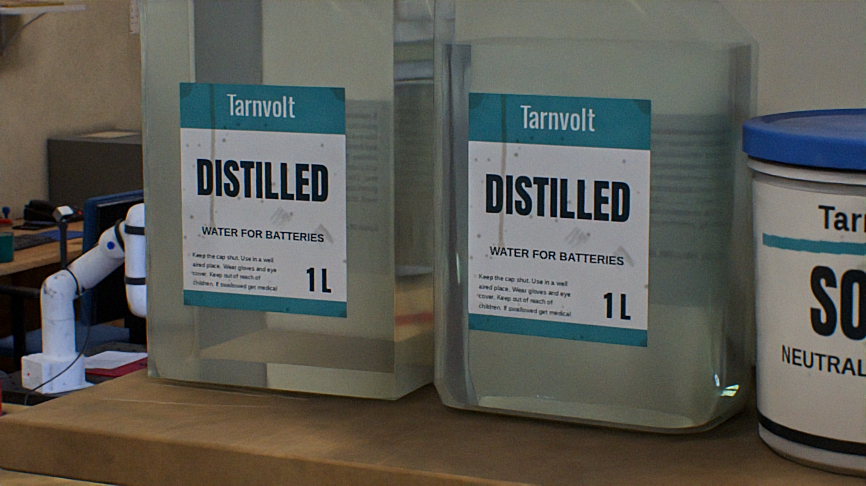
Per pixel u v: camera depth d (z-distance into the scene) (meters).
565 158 0.697
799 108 0.798
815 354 0.651
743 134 0.676
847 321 0.641
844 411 0.647
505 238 0.712
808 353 0.653
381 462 0.670
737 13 0.803
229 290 0.763
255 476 0.688
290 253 0.751
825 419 0.652
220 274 0.763
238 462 0.690
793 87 0.798
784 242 0.656
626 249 0.691
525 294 0.711
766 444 0.693
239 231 0.758
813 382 0.653
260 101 0.747
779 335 0.664
